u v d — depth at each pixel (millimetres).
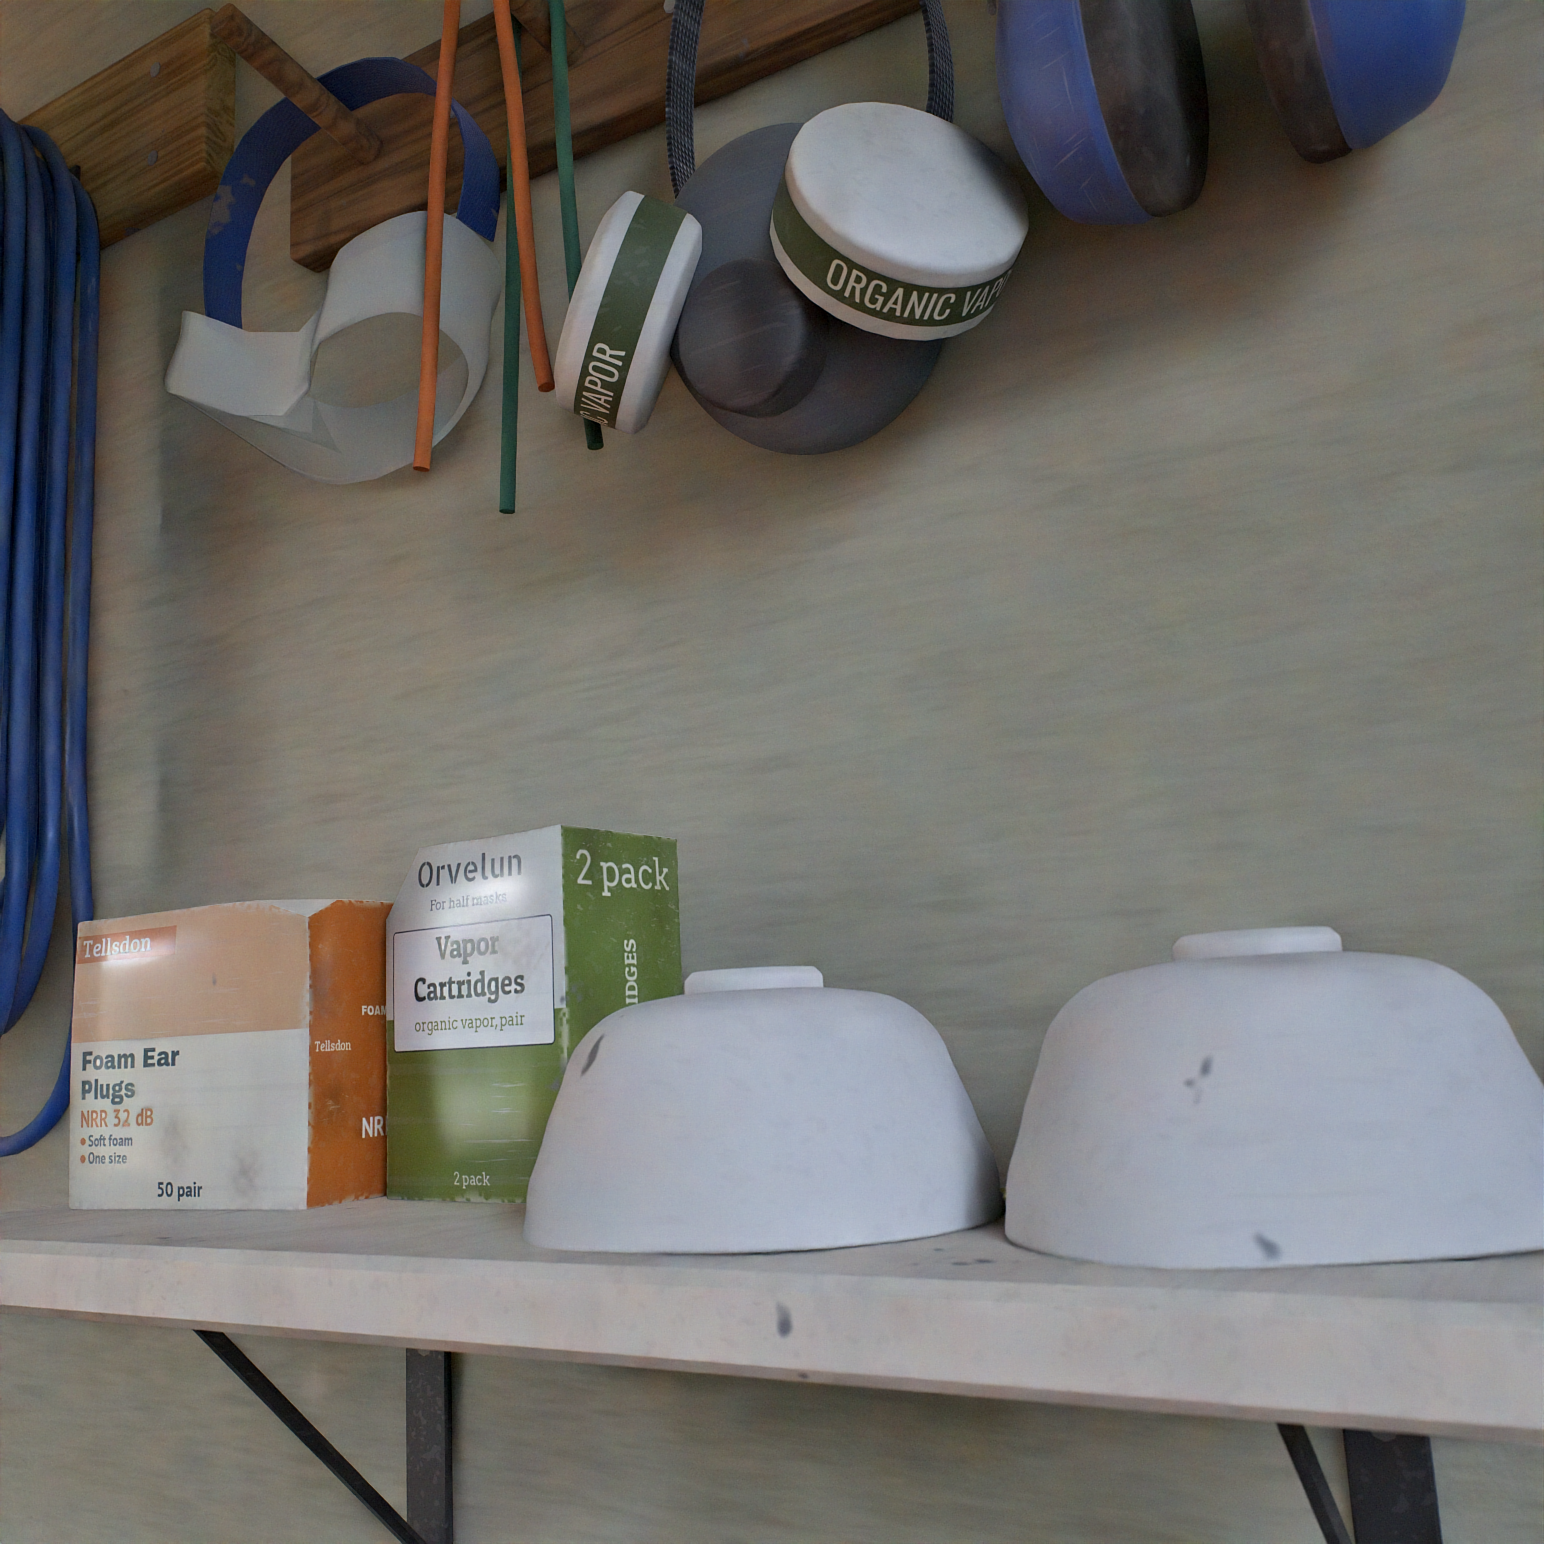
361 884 628
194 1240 394
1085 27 398
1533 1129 278
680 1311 297
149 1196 484
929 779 495
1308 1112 271
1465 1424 223
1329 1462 404
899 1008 362
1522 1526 379
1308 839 428
